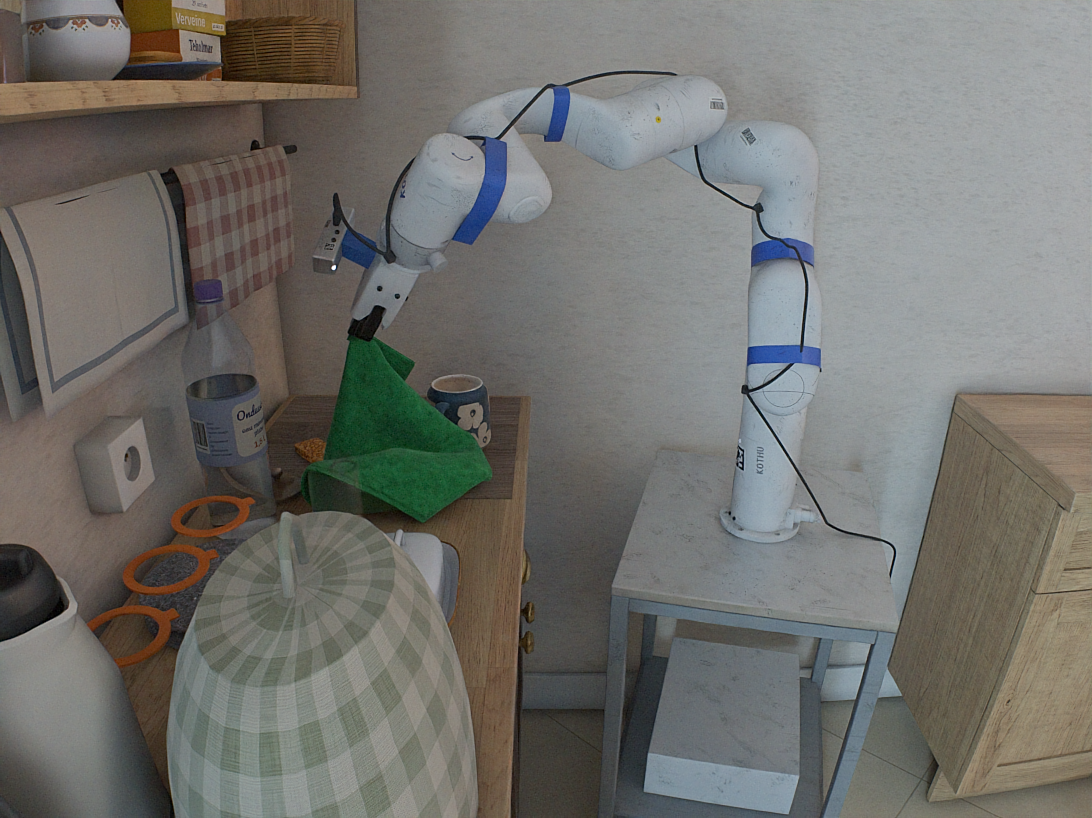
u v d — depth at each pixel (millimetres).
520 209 794
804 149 914
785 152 904
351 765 409
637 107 832
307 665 419
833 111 1263
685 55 1229
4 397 620
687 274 1375
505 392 1458
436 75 1237
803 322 944
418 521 988
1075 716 1290
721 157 959
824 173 1305
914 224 1339
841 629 974
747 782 1198
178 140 951
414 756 448
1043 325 1415
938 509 1513
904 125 1271
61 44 473
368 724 423
